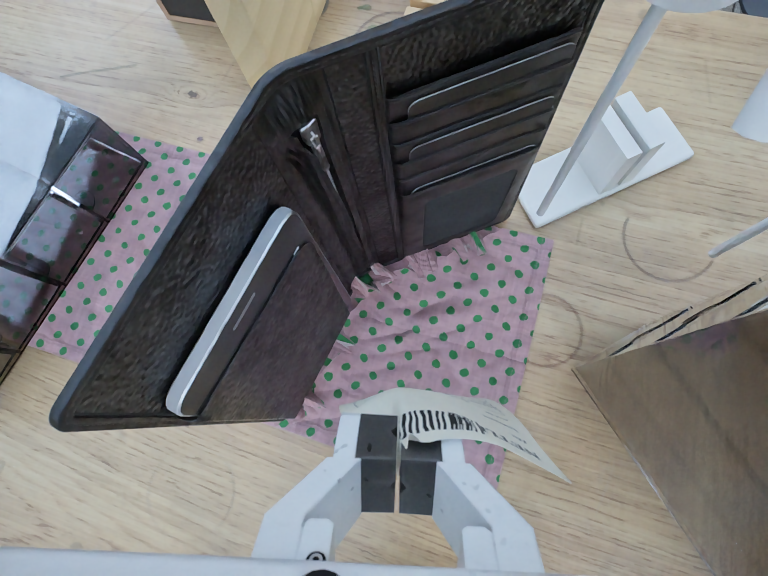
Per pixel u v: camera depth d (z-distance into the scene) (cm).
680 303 36.1
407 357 36.6
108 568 7.5
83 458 36.7
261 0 34.9
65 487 36.3
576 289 37.0
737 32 41.4
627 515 32.9
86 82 45.4
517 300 37.0
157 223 41.0
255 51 37.4
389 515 34.1
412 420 11.8
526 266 37.6
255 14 34.6
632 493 33.2
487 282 37.6
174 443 36.5
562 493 33.6
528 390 35.4
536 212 34.8
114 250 40.7
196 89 44.3
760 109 8.7
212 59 44.9
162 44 45.8
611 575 32.1
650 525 32.7
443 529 11.1
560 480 33.8
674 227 37.6
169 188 41.8
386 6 44.9
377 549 33.6
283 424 35.8
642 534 32.6
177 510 35.3
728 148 38.9
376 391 36.1
